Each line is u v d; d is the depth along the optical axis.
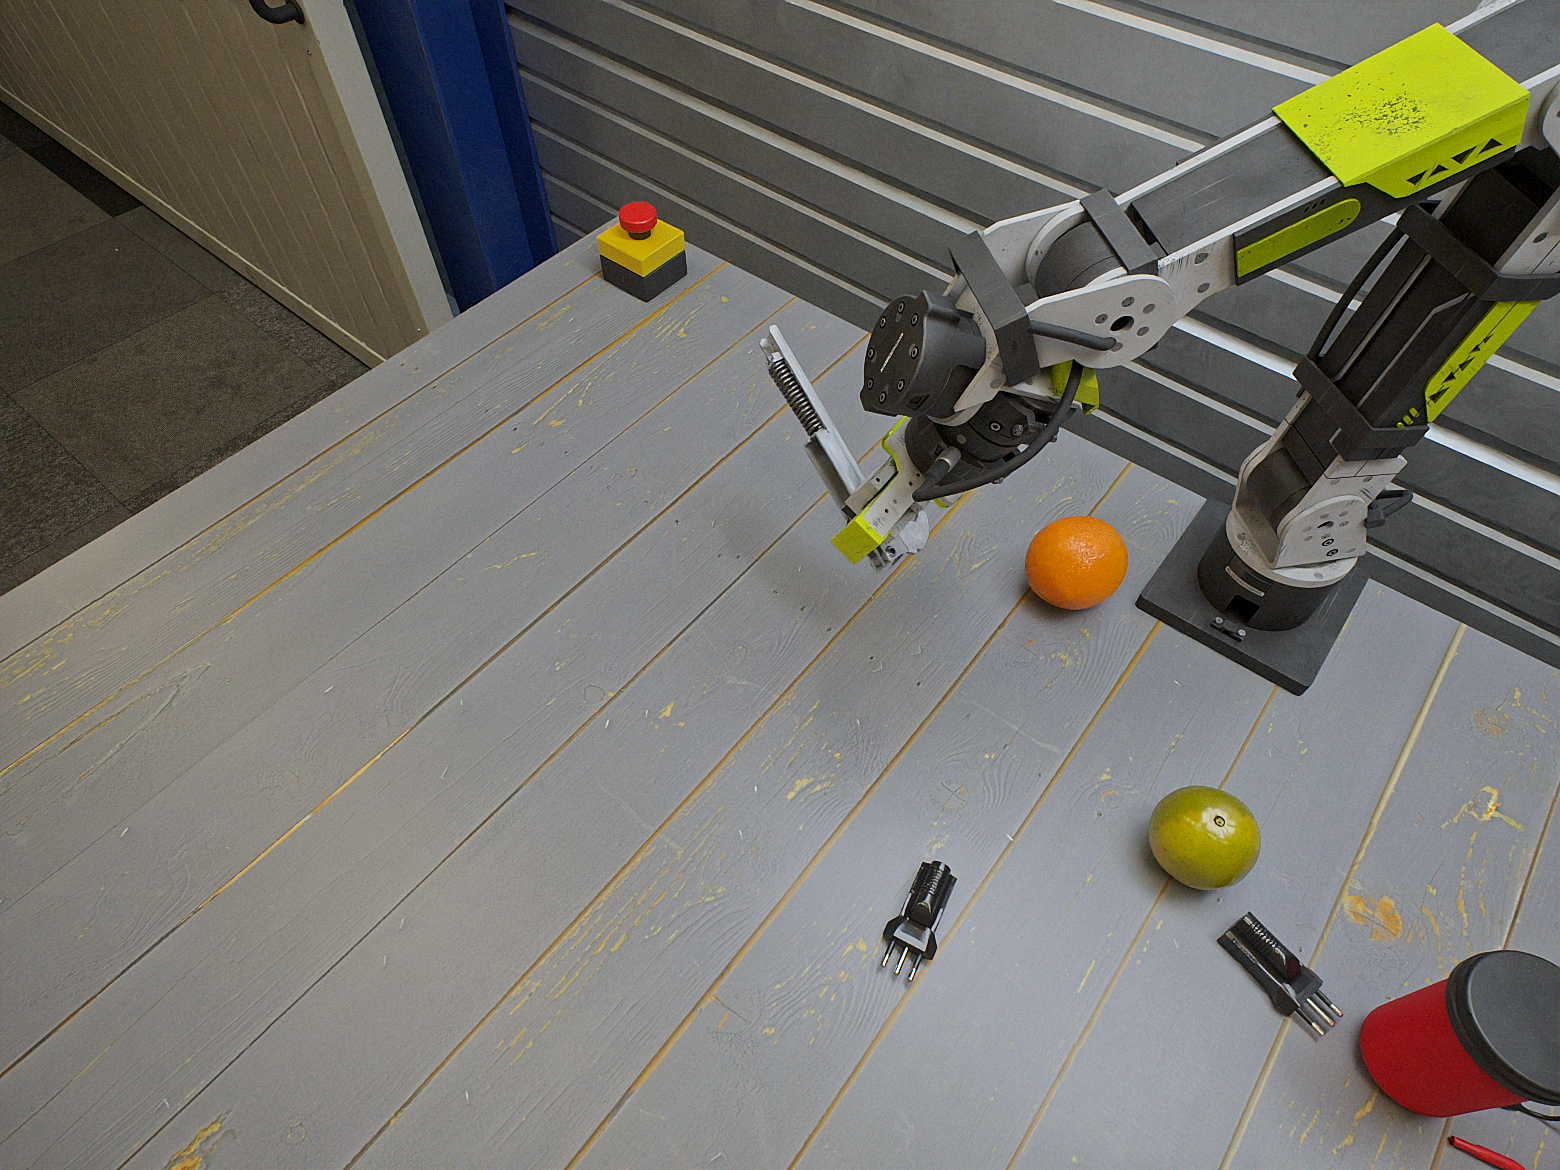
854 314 1.351
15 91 2.642
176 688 0.721
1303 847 0.651
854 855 0.645
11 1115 0.552
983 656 0.742
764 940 0.611
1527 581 0.954
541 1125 0.548
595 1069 0.566
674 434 0.888
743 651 0.743
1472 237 0.501
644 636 0.751
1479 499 0.933
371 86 1.429
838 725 0.705
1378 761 0.690
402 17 1.354
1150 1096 0.559
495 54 1.505
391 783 0.675
